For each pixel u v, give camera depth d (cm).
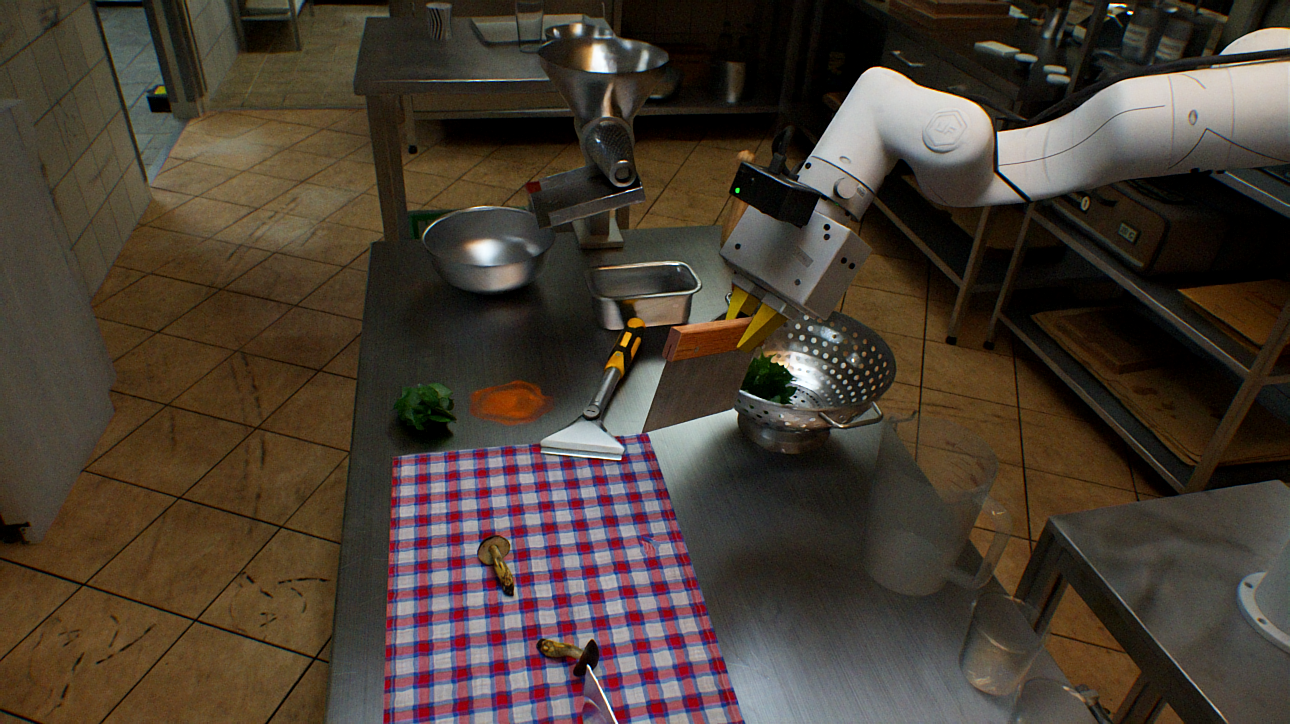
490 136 444.3
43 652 182.6
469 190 387.9
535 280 142.7
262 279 313.9
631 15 467.4
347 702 77.9
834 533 98.6
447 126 452.8
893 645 86.2
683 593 90.0
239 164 397.9
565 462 105.8
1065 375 262.2
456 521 96.7
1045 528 112.5
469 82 235.7
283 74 509.1
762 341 89.4
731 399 92.1
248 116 449.2
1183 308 223.4
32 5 270.8
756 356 118.1
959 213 326.3
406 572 90.3
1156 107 70.3
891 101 78.9
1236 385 262.1
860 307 320.6
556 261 148.5
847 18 489.4
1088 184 77.8
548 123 464.8
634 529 97.2
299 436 243.9
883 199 344.2
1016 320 287.1
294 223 351.9
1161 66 72.5
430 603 87.2
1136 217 233.9
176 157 400.5
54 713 171.4
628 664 82.5
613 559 93.3
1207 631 97.6
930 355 296.2
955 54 280.4
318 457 237.1
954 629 88.3
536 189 316.4
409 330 128.4
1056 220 265.1
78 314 229.9
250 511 219.1
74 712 171.8
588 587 90.1
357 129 442.3
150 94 444.7
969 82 275.4
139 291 302.7
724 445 110.4
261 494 224.3
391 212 254.6
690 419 87.5
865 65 487.4
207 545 209.2
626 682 80.9
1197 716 91.9
